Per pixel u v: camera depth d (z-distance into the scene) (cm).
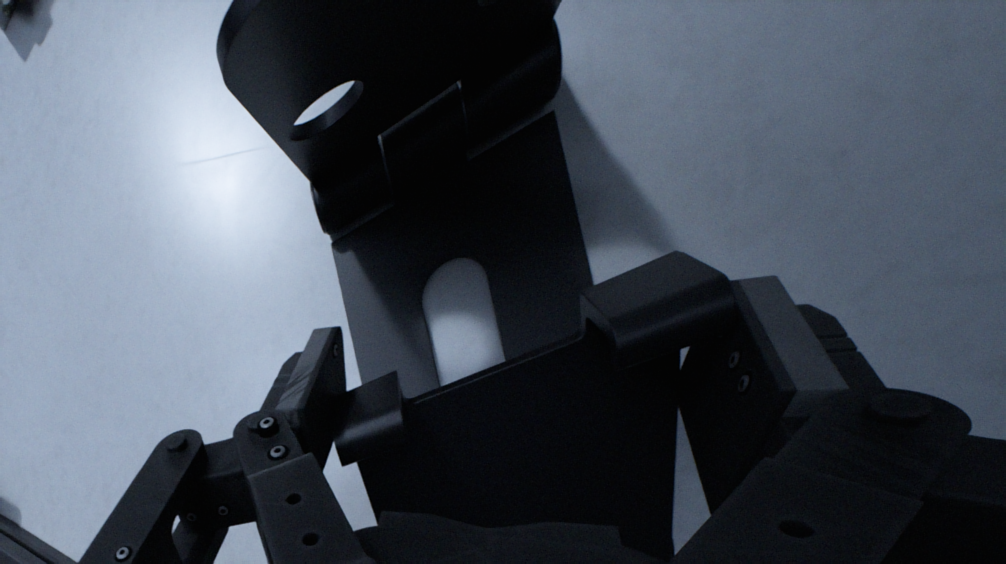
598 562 5.9
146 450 22.6
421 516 7.3
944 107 10.7
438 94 13.7
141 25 20.5
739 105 12.3
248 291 19.3
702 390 9.0
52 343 24.8
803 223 11.9
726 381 8.2
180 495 9.6
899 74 11.0
